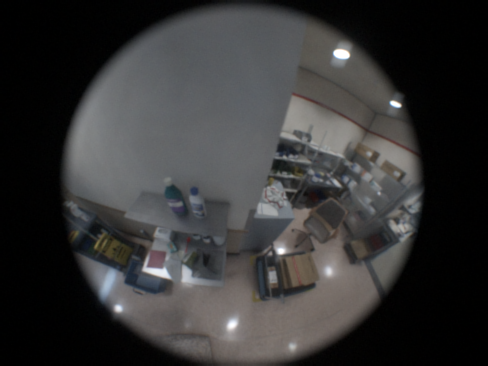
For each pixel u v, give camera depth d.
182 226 0.538
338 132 1.748
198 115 0.378
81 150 0.374
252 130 0.426
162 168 0.536
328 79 1.138
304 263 1.228
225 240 0.936
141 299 0.780
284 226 1.124
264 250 1.695
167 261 0.688
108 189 0.648
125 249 0.973
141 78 0.245
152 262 0.641
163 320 0.684
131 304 0.676
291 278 0.950
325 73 1.003
